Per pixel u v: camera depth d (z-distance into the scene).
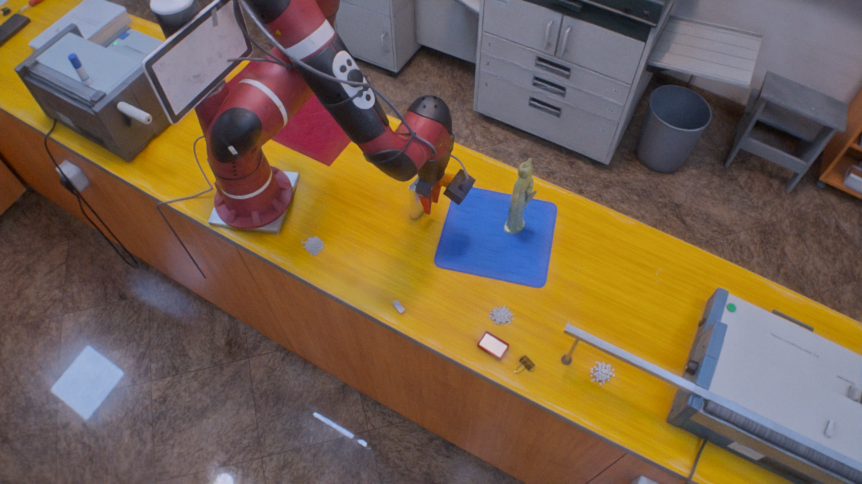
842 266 2.442
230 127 1.153
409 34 2.926
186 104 1.095
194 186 1.530
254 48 3.225
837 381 1.157
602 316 1.325
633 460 1.229
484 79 2.642
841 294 2.363
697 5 2.631
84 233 2.522
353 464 1.992
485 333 1.286
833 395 1.070
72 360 2.183
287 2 0.850
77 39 1.575
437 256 1.410
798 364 1.181
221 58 1.129
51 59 1.528
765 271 2.428
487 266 1.395
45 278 2.389
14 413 2.052
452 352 1.277
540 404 1.212
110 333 2.252
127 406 2.088
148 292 2.359
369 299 1.348
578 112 2.504
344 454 2.011
